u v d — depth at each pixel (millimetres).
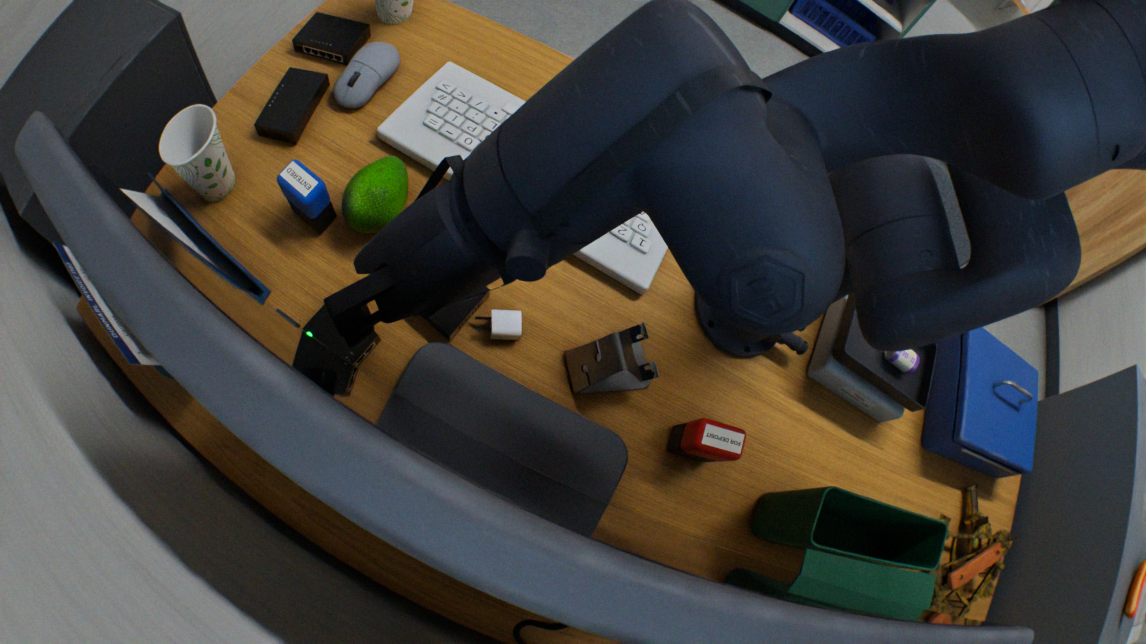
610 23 1829
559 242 236
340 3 643
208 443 381
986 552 478
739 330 555
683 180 191
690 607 95
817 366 573
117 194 126
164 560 170
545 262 227
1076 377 1605
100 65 369
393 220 260
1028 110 138
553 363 524
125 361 373
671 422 530
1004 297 252
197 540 231
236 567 241
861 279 343
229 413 86
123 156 451
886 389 537
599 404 519
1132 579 292
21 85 305
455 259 244
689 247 208
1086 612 304
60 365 242
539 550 93
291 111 527
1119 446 440
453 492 95
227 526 297
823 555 380
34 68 322
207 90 586
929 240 308
